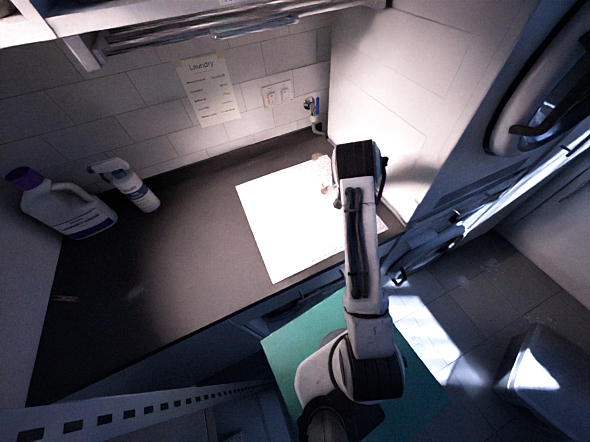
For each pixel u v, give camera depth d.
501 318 1.356
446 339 1.308
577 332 1.292
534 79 0.380
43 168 0.699
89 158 0.733
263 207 0.812
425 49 0.457
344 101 0.798
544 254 1.409
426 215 0.788
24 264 0.636
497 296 1.430
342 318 0.621
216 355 0.926
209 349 0.819
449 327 1.343
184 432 0.418
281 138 0.975
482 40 0.366
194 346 0.721
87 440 0.215
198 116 0.779
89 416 0.225
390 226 0.740
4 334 0.532
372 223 0.292
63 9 0.332
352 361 0.290
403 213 0.730
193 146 0.851
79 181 0.771
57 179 0.738
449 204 0.810
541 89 0.383
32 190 0.617
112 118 0.681
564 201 1.223
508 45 0.338
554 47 0.350
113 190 0.829
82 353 0.570
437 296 1.451
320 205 0.802
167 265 0.702
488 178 0.749
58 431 0.196
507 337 1.297
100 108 0.651
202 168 0.918
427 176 0.578
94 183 0.797
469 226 1.229
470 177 0.663
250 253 0.710
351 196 0.295
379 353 0.285
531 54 0.364
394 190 0.728
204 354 0.839
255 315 0.755
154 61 0.626
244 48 0.693
